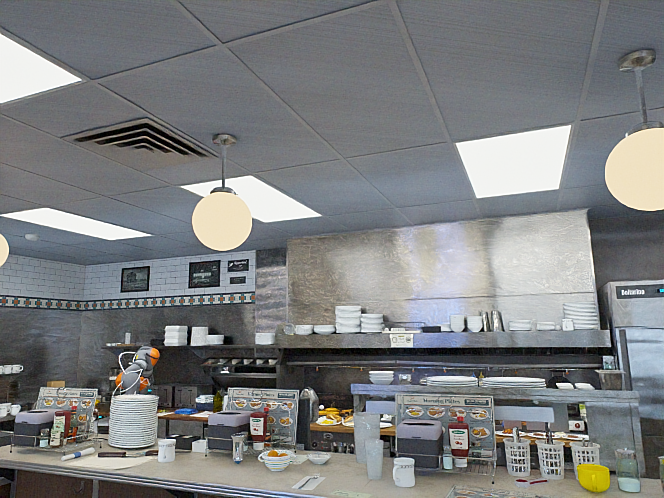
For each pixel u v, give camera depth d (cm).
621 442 207.1
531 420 225.1
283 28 166.7
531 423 246.9
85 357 668.8
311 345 470.0
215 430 243.9
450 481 196.8
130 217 424.9
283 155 284.7
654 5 158.3
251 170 309.5
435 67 193.2
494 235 444.8
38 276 627.0
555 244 424.1
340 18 162.6
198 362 597.6
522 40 176.2
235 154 282.1
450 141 266.4
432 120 241.1
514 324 405.9
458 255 454.4
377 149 277.5
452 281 452.9
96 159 286.9
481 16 162.5
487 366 428.7
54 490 263.3
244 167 303.8
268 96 214.8
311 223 457.3
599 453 209.5
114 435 266.3
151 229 472.8
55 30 166.7
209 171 310.4
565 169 314.7
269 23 164.7
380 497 178.6
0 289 580.3
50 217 421.6
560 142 271.5
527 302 425.7
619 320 368.0
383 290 476.8
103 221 436.2
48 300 637.5
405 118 238.4
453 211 420.1
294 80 201.4
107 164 295.3
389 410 250.5
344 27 167.3
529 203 397.7
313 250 512.3
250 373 528.8
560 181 339.7
